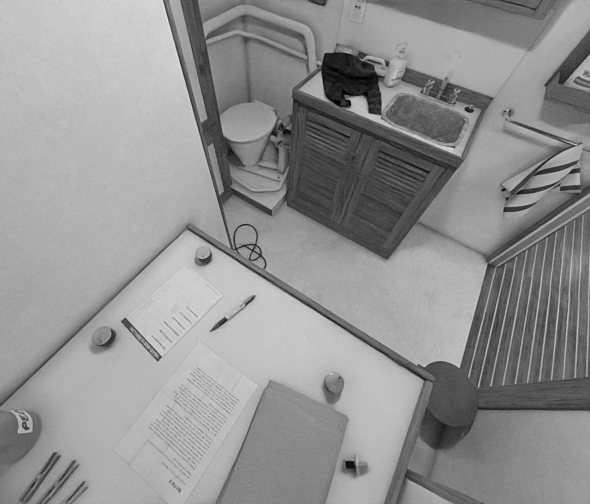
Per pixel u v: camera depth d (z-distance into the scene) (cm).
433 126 133.1
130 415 55.6
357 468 51.3
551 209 143.1
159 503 49.0
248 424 55.9
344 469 51.8
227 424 55.6
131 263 68.2
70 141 43.2
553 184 125.4
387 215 152.3
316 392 59.5
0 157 36.9
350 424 56.8
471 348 153.9
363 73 130.9
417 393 60.5
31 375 58.8
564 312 168.3
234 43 164.8
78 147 44.6
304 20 143.7
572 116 113.1
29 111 37.1
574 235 200.4
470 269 180.7
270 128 171.2
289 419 54.8
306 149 150.5
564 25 97.3
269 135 176.1
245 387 59.2
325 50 148.7
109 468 51.1
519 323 163.0
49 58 36.2
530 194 131.9
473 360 150.5
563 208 135.1
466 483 102.1
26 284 48.3
